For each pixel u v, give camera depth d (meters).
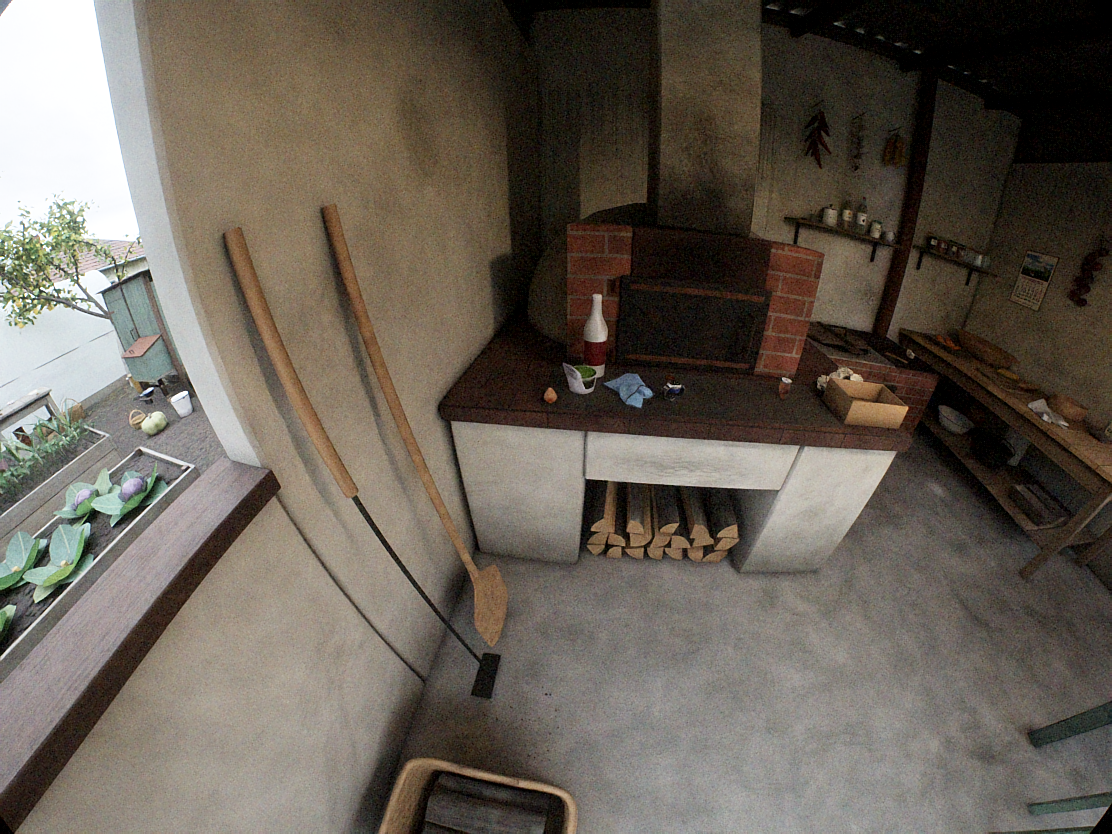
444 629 1.194
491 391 1.151
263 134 0.340
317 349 0.568
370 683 0.704
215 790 0.238
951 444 1.679
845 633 1.036
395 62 0.566
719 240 1.015
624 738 0.863
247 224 0.368
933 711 0.651
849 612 1.109
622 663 1.095
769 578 1.332
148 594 0.245
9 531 0.892
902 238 1.782
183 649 0.273
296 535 0.527
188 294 0.308
